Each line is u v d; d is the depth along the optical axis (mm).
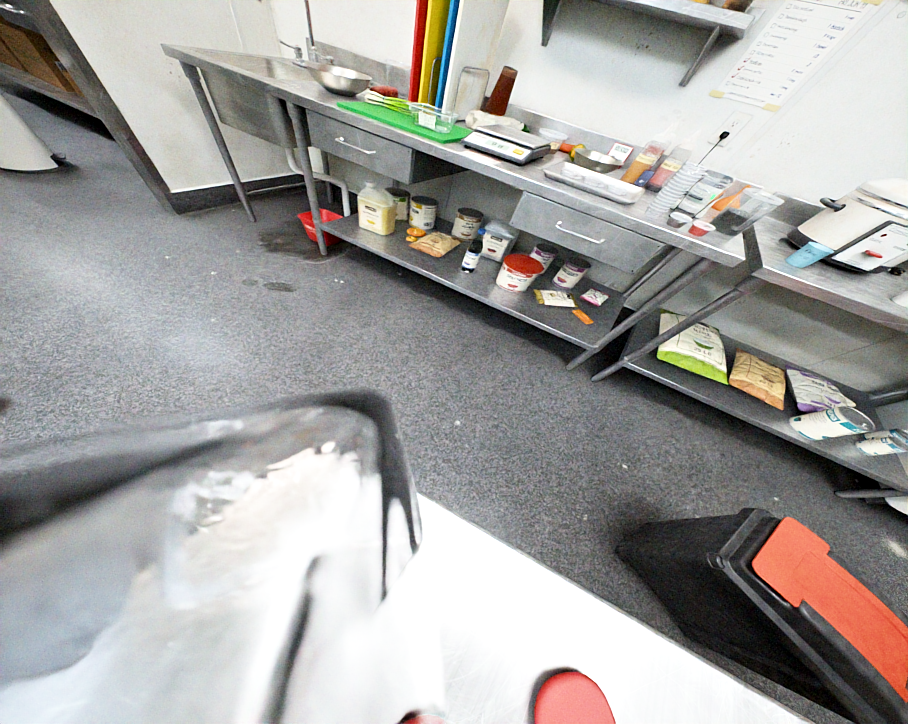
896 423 1442
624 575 979
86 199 1747
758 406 1320
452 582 246
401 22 1335
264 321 1397
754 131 1098
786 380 1498
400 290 1754
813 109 1003
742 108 1071
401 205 1728
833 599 614
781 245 995
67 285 1315
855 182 1078
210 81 1285
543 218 1015
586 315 1514
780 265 852
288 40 1616
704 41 1002
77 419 971
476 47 1112
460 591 243
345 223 1681
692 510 1181
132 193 1879
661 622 913
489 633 229
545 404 1394
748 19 832
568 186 967
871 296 826
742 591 643
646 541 954
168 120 1519
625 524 1092
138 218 1724
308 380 1234
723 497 1248
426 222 1772
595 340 1409
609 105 1225
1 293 1224
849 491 1332
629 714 215
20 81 2180
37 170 1821
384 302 1654
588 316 1533
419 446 1137
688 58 1043
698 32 994
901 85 898
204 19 1388
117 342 1180
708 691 232
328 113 1083
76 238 1518
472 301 1820
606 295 1657
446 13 1056
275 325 1394
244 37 1530
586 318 1494
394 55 1442
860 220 847
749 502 1257
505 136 1012
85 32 1177
